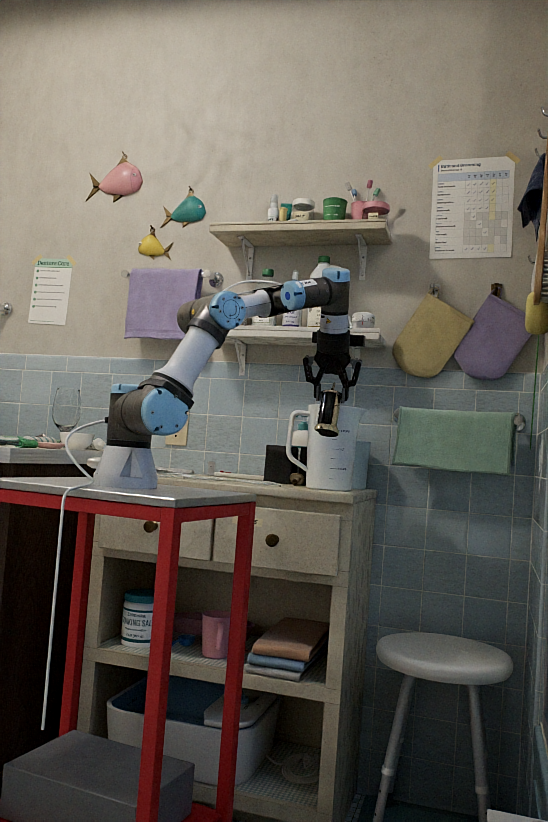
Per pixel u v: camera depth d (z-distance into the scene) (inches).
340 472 67.91
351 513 64.56
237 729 58.47
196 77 88.12
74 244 91.35
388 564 76.96
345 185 78.78
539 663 58.38
